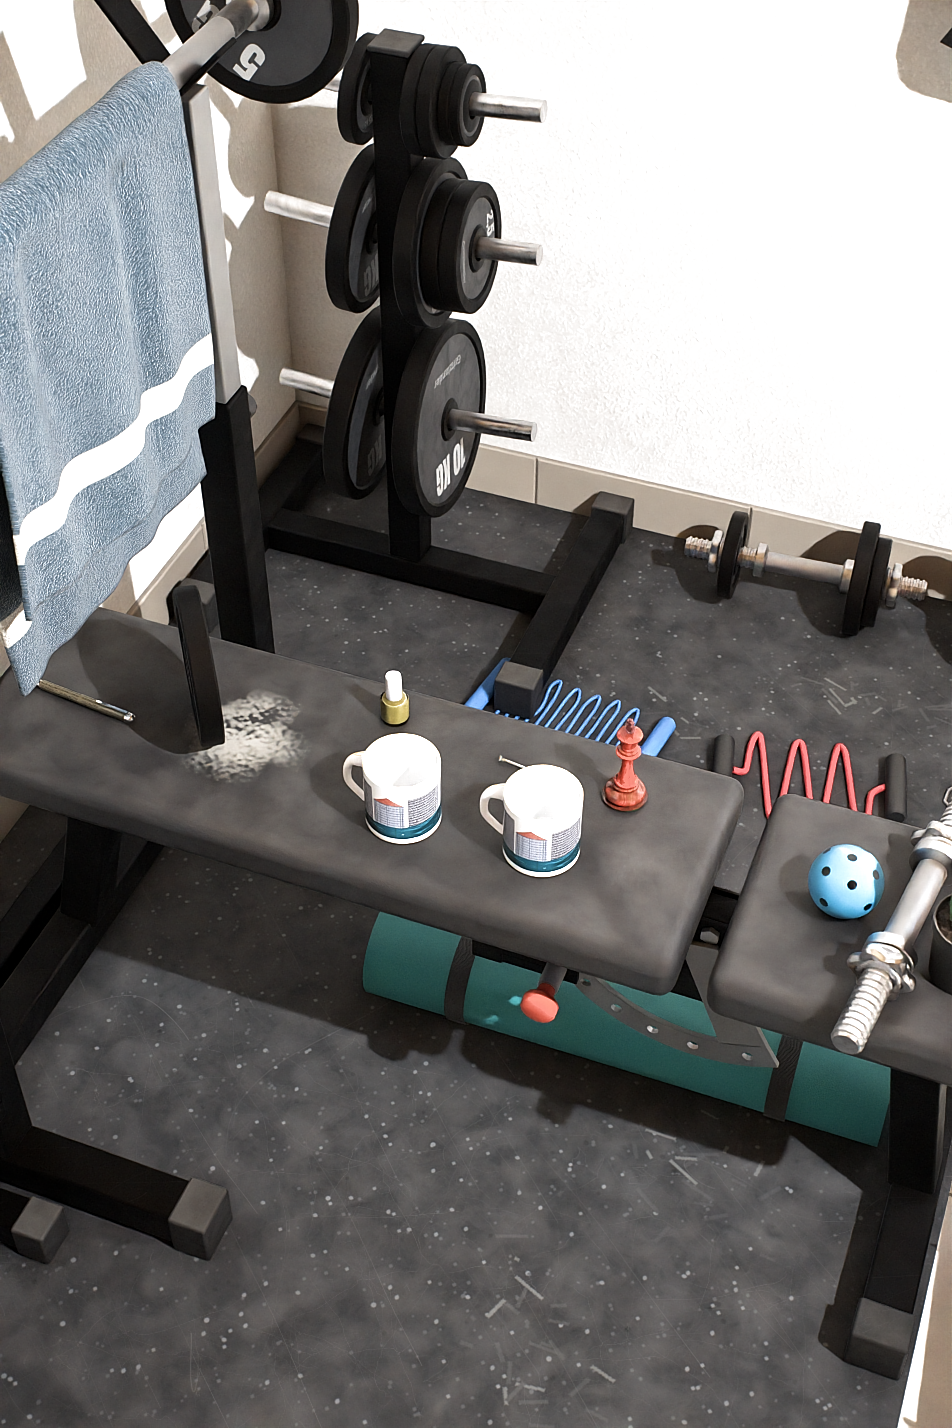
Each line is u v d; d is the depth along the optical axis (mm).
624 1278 1938
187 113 1778
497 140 2505
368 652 2643
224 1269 1946
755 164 2389
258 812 1821
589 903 1736
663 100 2378
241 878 2336
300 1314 1910
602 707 2560
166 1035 2162
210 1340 1890
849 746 2504
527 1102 2094
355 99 2201
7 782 1875
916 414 2547
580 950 1710
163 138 1730
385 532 2841
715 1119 2078
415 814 1762
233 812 1821
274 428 2895
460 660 2630
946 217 2342
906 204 2350
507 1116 2081
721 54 2309
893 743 2508
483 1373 1864
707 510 2781
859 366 2530
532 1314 1909
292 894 2316
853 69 2260
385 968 2118
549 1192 2011
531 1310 1912
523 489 2887
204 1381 1859
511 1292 1927
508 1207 1998
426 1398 1845
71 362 1686
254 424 2825
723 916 1795
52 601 1843
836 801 2430
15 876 2339
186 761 1872
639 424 2732
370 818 1787
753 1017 1679
